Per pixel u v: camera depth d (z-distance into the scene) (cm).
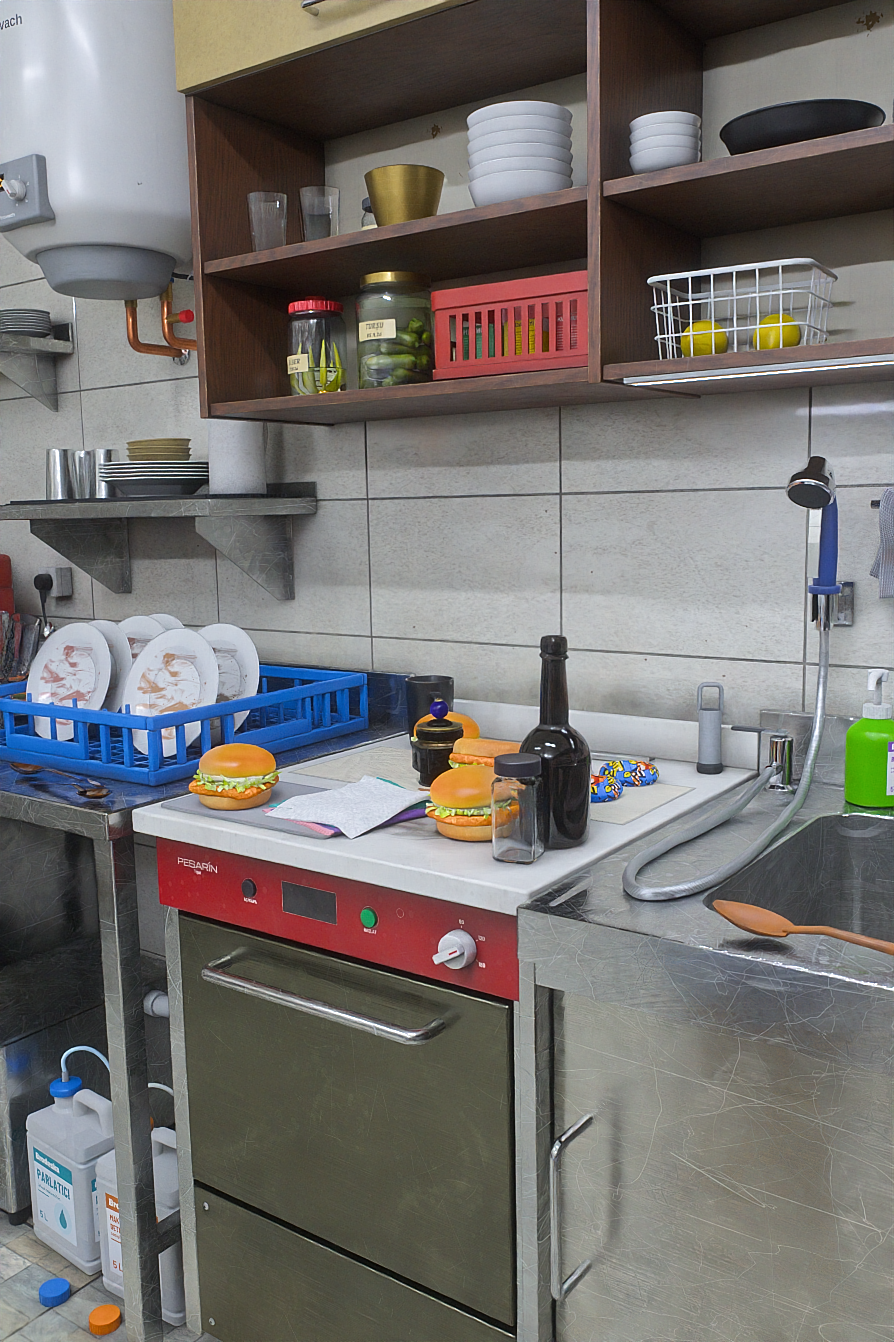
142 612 249.4
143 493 215.3
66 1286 186.6
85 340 249.4
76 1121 196.5
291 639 224.6
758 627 169.5
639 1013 112.4
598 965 110.3
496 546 194.4
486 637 197.8
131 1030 160.8
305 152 200.9
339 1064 140.8
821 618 155.3
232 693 189.2
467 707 197.3
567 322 154.2
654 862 129.6
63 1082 200.2
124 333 241.9
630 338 151.1
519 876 122.5
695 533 173.4
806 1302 105.9
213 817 148.3
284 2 164.8
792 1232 105.8
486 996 127.4
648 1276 115.6
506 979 124.1
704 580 173.5
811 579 164.1
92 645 196.5
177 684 184.5
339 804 144.4
